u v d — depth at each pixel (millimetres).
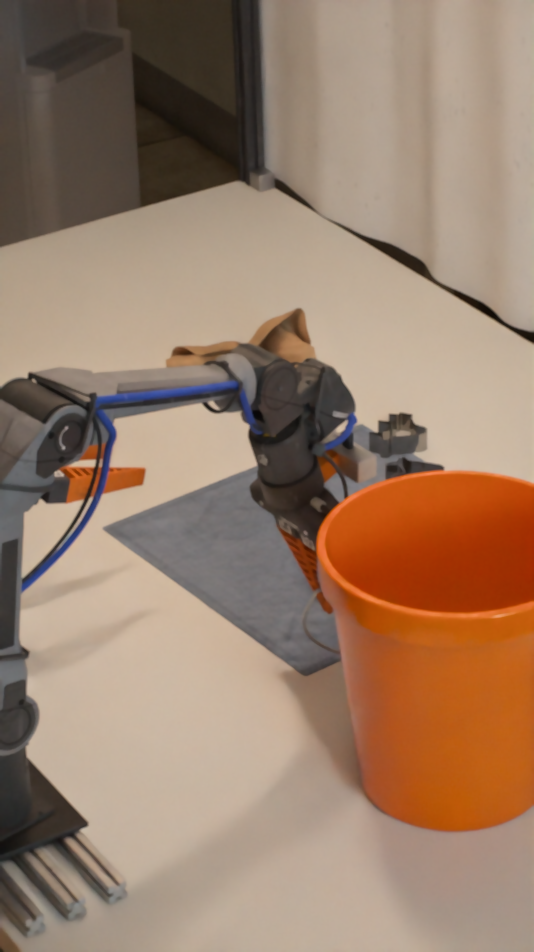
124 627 2670
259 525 2843
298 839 2340
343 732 2488
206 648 2629
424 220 3408
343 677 2573
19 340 3281
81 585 2747
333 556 2325
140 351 3239
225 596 2715
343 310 3323
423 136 3341
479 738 2262
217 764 2449
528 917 2226
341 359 3199
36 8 4883
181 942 2215
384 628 2197
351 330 3270
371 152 3457
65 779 2436
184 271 3448
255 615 2680
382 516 2382
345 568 2357
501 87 3122
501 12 3071
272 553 2789
